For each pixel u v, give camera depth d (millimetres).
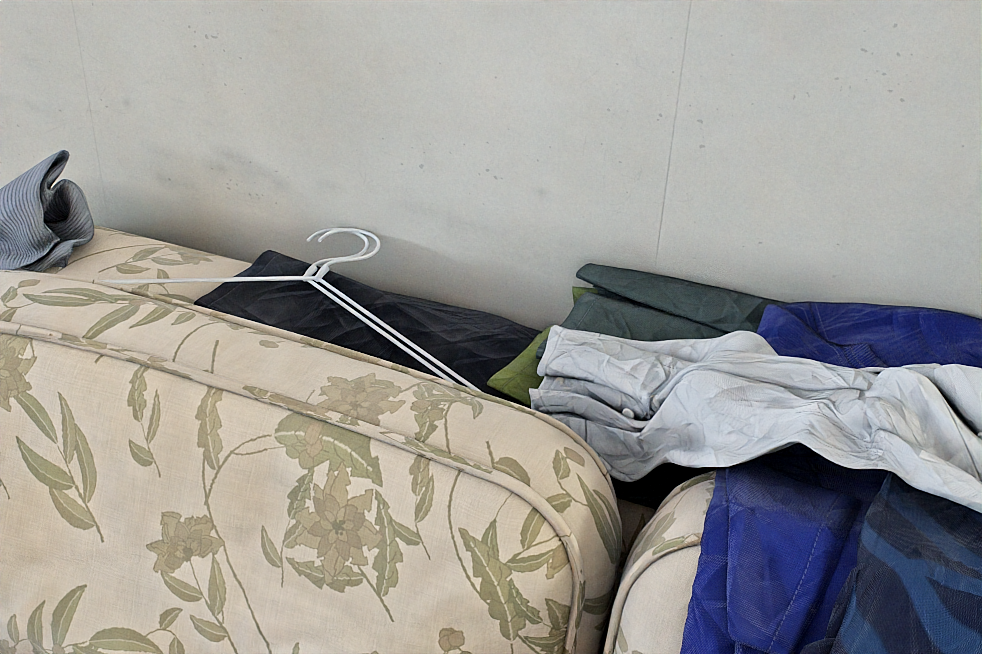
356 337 1272
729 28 1127
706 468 1143
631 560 1050
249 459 1064
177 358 1093
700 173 1214
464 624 1045
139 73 1363
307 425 1056
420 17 1219
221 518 1076
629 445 1137
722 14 1122
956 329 1194
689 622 972
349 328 1280
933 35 1074
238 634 1092
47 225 1387
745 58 1137
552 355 1192
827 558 962
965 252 1172
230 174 1399
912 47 1085
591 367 1151
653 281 1276
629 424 1126
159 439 1079
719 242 1249
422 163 1310
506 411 1081
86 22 1349
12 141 1476
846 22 1091
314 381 1084
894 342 1200
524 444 1047
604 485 1074
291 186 1381
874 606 926
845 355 1197
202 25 1304
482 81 1235
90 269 1347
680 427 1095
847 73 1115
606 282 1284
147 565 1103
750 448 1034
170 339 1106
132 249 1374
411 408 1064
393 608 1051
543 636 1045
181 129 1387
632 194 1250
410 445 1038
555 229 1302
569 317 1271
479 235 1336
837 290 1236
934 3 1060
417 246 1371
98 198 1482
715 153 1198
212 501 1074
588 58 1186
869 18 1083
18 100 1439
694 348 1164
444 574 1033
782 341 1197
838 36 1100
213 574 1087
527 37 1194
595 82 1197
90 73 1384
